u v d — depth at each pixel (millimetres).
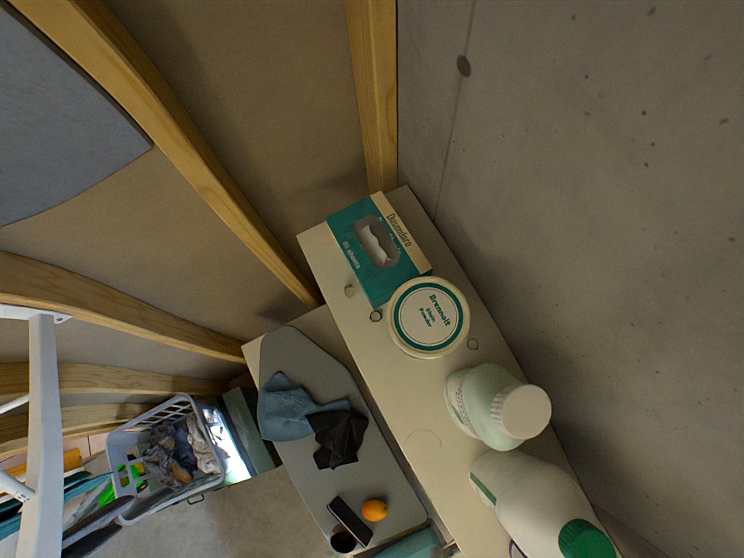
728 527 219
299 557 1506
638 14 128
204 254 716
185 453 1293
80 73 230
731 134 119
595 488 403
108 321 562
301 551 1519
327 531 745
